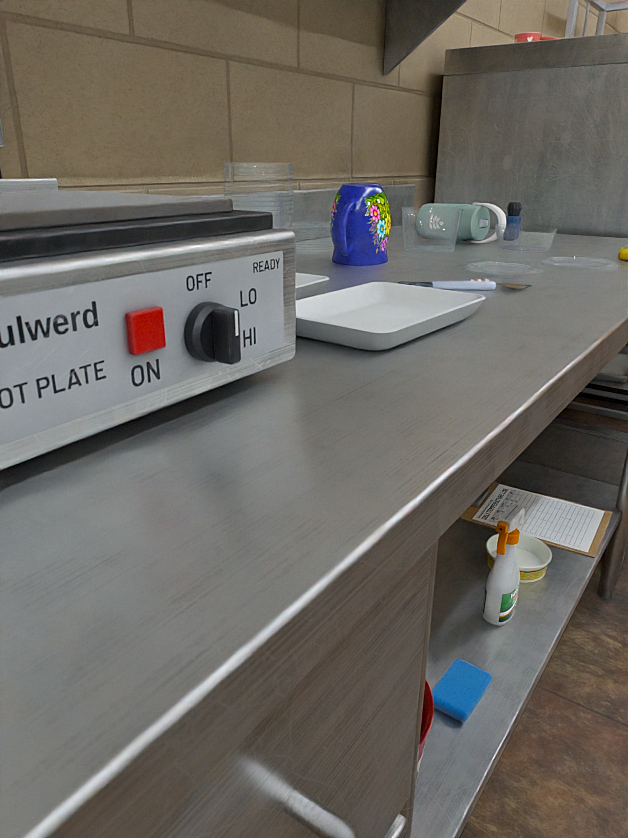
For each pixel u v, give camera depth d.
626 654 1.484
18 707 0.198
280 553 0.276
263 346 0.462
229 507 0.312
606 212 1.518
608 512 1.555
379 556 0.295
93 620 0.235
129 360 0.365
